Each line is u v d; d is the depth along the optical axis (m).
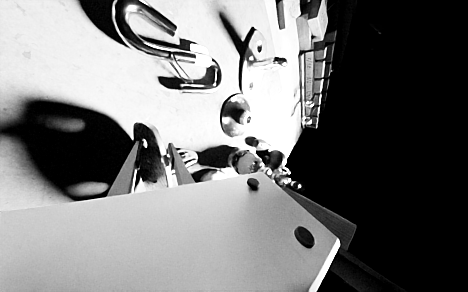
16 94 0.064
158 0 0.094
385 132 1.810
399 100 1.380
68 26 0.070
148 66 0.106
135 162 0.080
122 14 0.076
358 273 0.306
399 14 0.890
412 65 0.977
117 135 0.107
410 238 1.754
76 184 0.097
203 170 0.198
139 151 0.090
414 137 1.600
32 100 0.069
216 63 0.139
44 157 0.080
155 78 0.112
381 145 1.581
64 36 0.070
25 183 0.077
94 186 0.107
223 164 0.228
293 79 0.313
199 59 0.123
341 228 0.359
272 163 0.314
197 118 0.158
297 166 3.315
